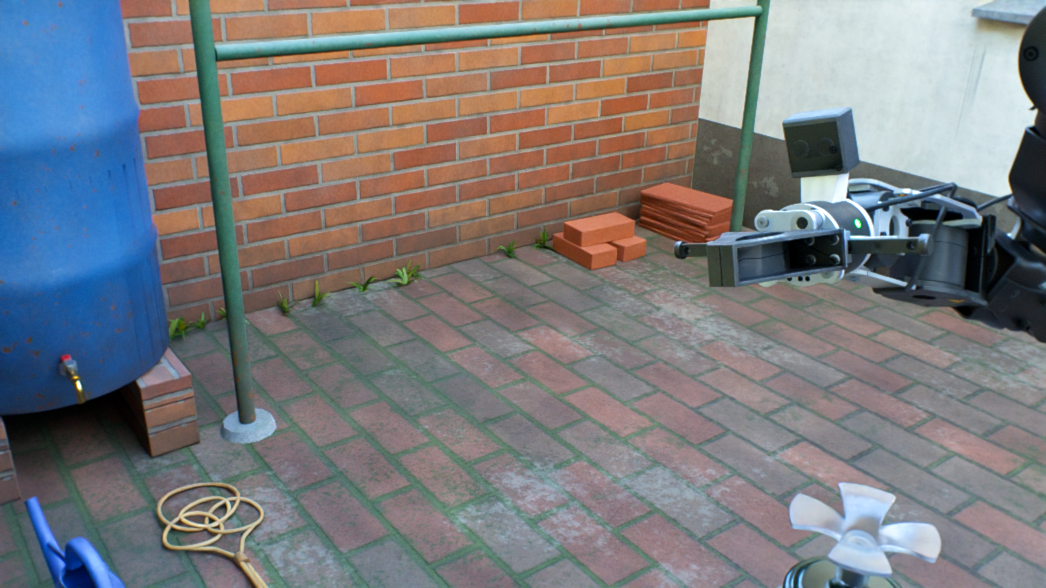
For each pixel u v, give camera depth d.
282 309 2.979
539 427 2.358
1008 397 2.557
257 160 2.787
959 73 2.954
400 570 1.851
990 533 2.003
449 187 3.248
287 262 2.966
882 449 2.300
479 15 3.081
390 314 2.963
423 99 3.062
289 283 2.996
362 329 2.857
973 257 0.725
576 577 1.844
